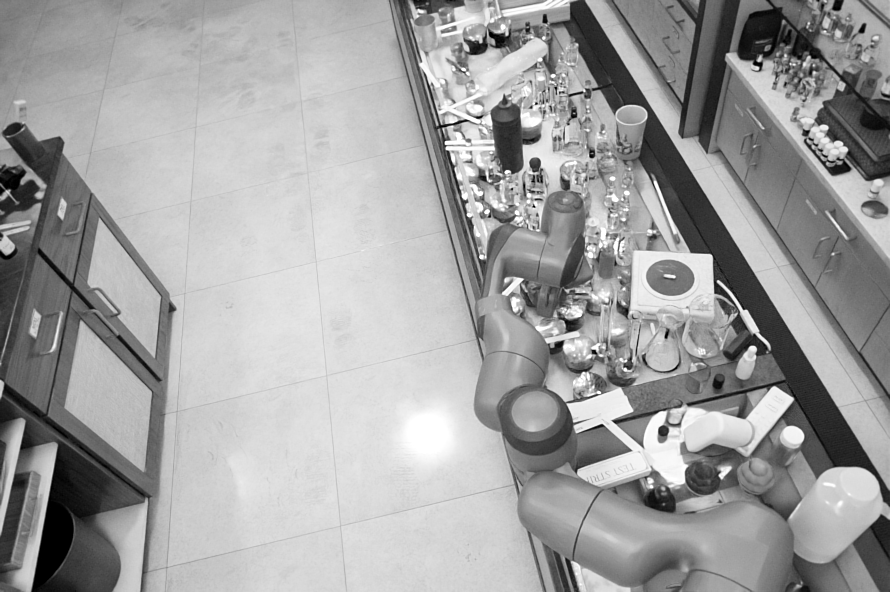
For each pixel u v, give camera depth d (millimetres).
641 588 1188
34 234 1960
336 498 2323
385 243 2999
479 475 2296
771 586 829
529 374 1106
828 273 2357
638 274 1566
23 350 1805
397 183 3219
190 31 4363
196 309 2933
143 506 2282
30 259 1910
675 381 1439
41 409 1822
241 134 3630
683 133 3091
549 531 943
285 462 2433
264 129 3626
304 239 3089
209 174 3469
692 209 2848
